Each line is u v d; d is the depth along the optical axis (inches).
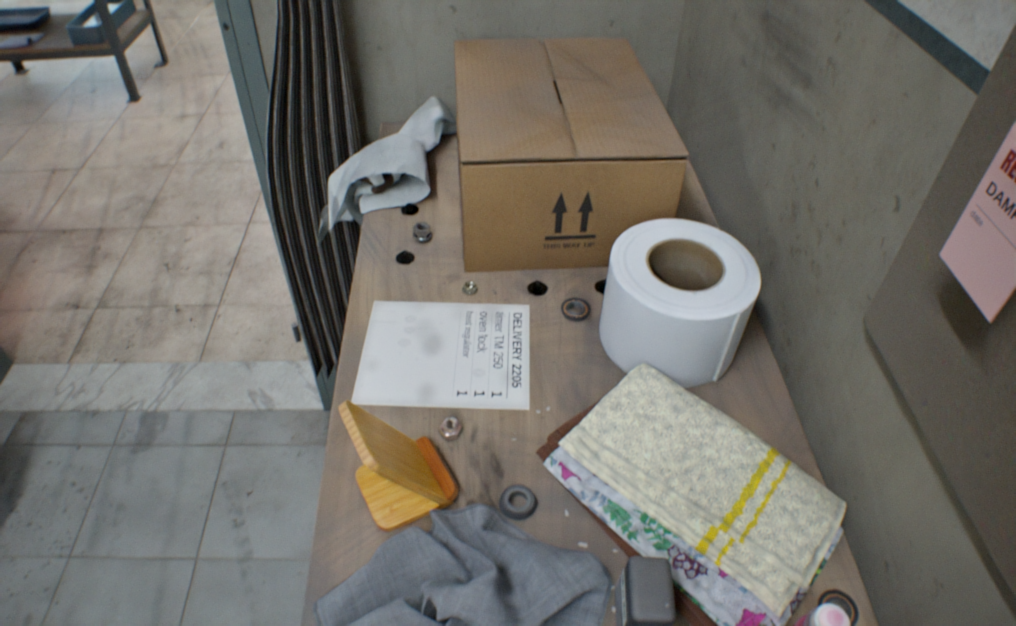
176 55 129.06
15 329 74.56
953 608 17.55
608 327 27.79
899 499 20.19
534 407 26.56
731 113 33.87
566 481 23.21
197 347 73.22
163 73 123.14
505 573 21.45
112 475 61.18
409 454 22.97
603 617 20.54
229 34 40.09
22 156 102.00
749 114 31.57
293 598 53.56
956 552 17.48
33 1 153.88
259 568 55.31
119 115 111.42
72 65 126.69
